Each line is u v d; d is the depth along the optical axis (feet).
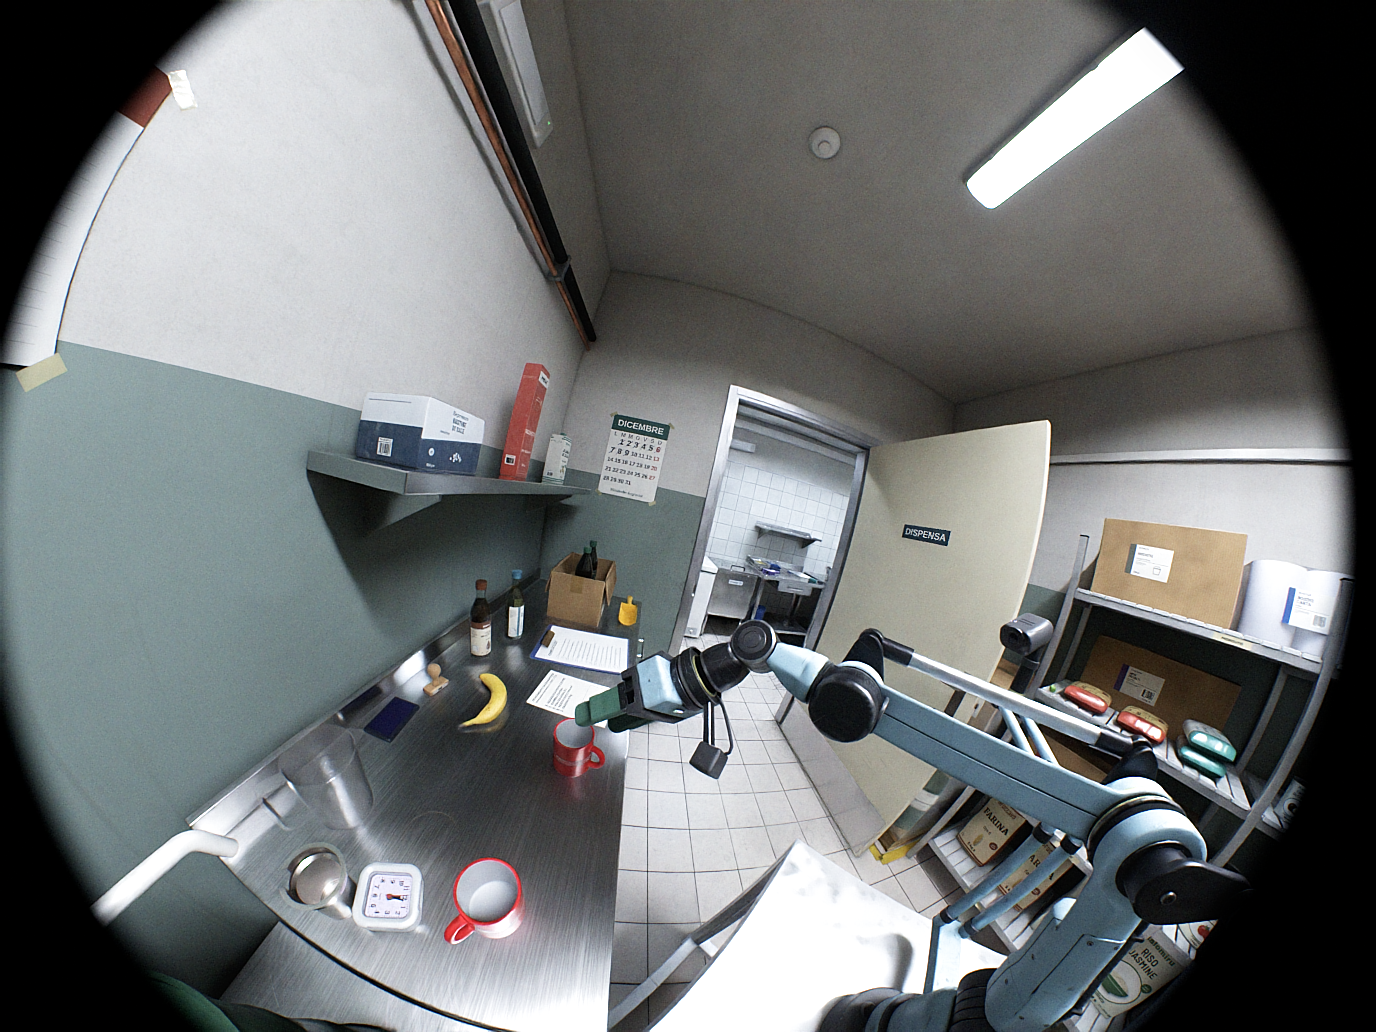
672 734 4.827
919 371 4.213
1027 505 1.752
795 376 4.396
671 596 4.781
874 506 4.356
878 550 4.091
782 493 11.098
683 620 4.822
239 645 0.431
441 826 0.741
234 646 0.407
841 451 11.005
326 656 0.917
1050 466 2.447
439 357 1.452
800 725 4.731
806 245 2.617
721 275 3.702
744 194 2.105
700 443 4.478
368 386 0.997
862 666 0.611
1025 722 0.661
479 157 0.816
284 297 0.390
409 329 1.118
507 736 1.465
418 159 0.528
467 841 0.731
